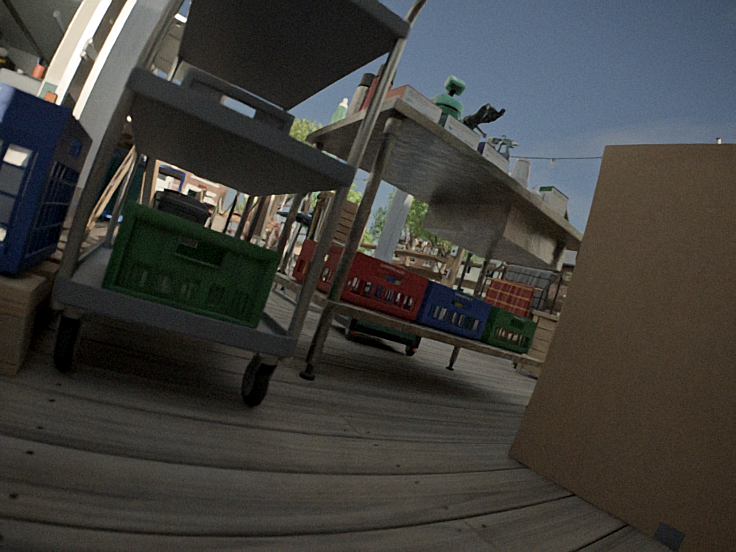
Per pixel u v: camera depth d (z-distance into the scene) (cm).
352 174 74.9
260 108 92.3
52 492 32.0
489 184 142.9
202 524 38.4
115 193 435.3
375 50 82.8
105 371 65.3
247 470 54.4
